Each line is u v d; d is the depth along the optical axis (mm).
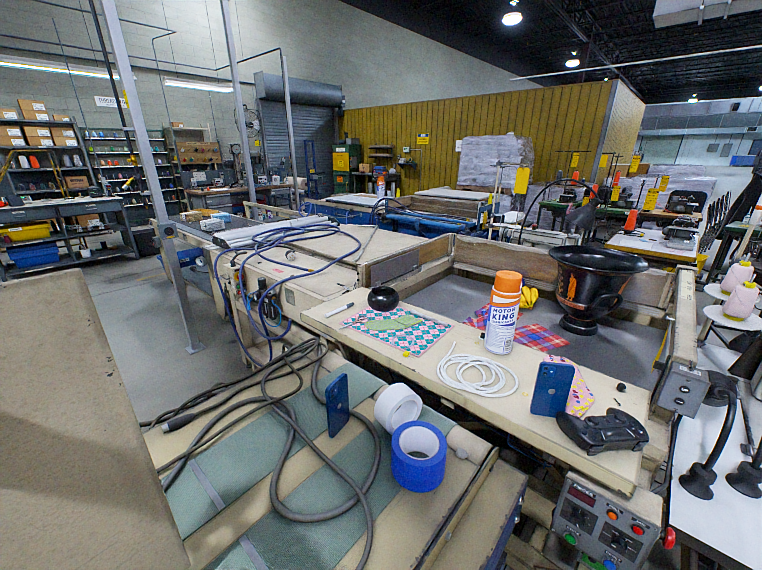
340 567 524
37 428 310
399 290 1698
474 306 1659
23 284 279
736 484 747
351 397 878
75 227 4660
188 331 2633
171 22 6724
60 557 351
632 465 643
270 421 802
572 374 707
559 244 2172
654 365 836
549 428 729
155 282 4107
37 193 5906
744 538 653
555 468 1215
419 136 8673
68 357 314
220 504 614
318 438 757
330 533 568
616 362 1222
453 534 620
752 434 885
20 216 3896
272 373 977
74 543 358
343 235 2429
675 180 5129
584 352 1283
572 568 1299
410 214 3258
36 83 5578
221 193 5635
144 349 2731
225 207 5727
